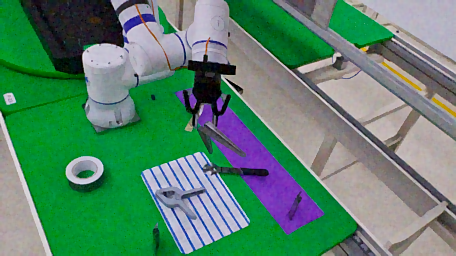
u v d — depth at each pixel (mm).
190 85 1800
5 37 1785
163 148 1496
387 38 2452
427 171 2774
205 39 1015
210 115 1669
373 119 2088
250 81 3237
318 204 1412
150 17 1079
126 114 1515
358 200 2487
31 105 1556
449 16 294
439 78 2258
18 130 1453
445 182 2721
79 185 1271
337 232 1337
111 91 1407
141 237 1215
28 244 1961
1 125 1467
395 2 322
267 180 1455
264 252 1241
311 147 2775
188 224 1271
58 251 1144
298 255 1251
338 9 2631
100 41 1701
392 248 1342
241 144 1570
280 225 1322
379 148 1728
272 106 3043
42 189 1287
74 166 1311
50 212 1231
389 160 1645
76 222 1219
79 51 1627
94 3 2121
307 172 1517
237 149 947
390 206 2490
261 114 2954
